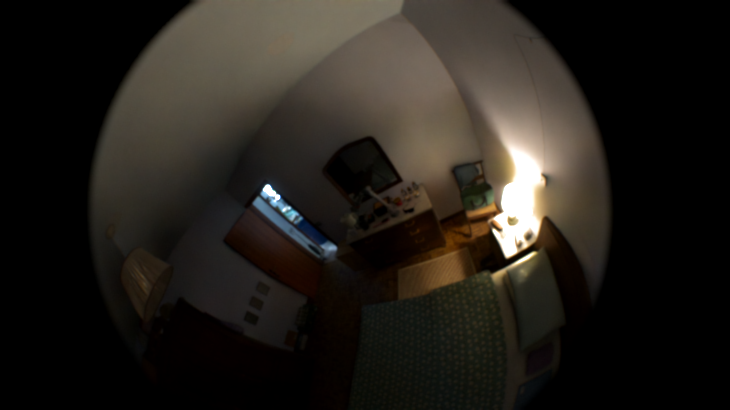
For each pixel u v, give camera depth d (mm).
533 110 339
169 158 520
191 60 191
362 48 1032
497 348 504
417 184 1984
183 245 1550
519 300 551
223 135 1041
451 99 1215
